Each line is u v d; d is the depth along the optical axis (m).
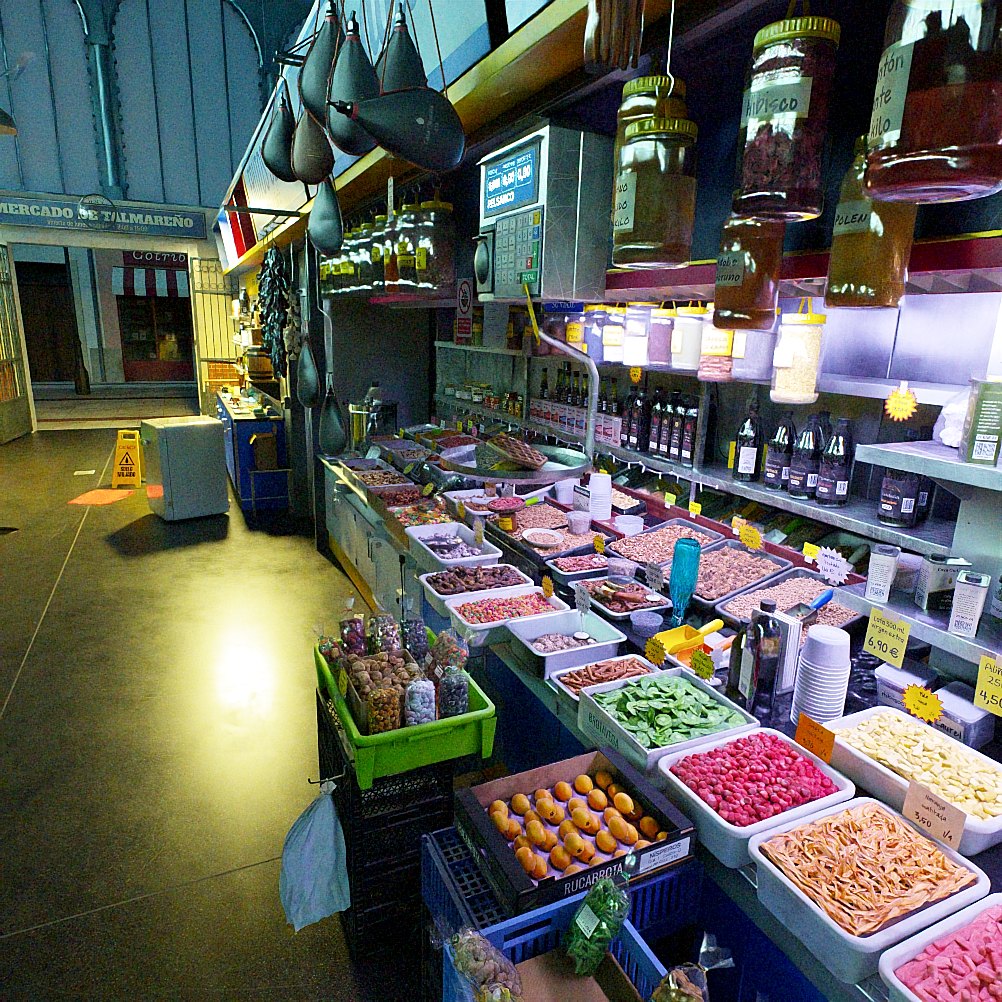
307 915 1.961
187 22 10.413
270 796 2.709
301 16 10.941
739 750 1.563
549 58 1.494
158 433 5.951
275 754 2.970
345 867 1.977
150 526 6.110
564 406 3.843
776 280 1.634
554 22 1.330
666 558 2.561
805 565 2.364
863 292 1.345
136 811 2.606
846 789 1.437
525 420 4.263
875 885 1.178
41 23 9.747
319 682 2.248
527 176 1.716
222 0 10.533
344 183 2.934
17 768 2.831
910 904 1.145
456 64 1.742
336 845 1.939
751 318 1.636
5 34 9.633
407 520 3.338
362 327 6.458
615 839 1.382
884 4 1.206
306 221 4.105
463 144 1.612
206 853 2.412
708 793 1.406
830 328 2.576
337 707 1.950
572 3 1.269
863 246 1.331
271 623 4.242
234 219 7.479
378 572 4.134
